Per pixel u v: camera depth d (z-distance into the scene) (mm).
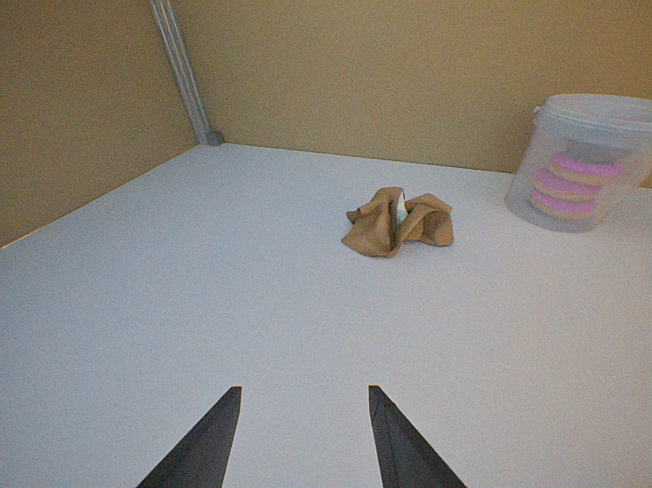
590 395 267
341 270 408
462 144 648
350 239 455
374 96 638
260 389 277
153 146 704
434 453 59
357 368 292
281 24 600
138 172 678
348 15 553
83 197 569
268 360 301
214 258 434
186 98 759
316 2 555
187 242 467
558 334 320
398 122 660
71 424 256
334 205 554
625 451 233
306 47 614
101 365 300
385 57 581
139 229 500
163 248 456
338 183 629
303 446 239
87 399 273
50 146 500
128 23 589
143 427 253
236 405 98
